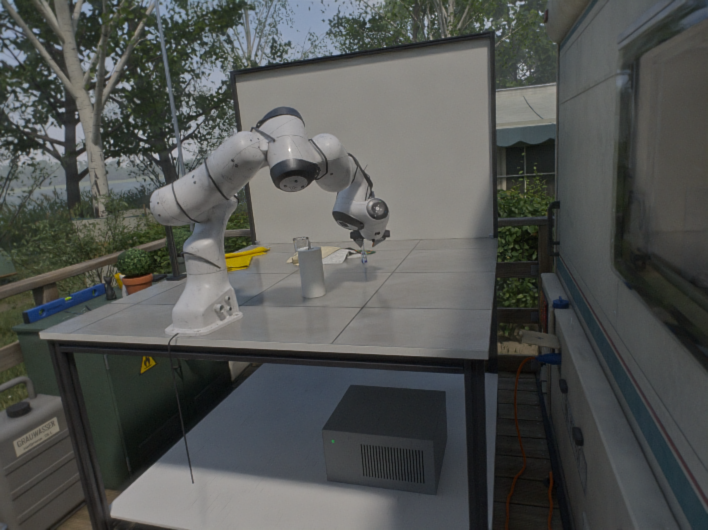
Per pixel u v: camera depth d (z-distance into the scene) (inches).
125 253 85.27
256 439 76.84
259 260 85.27
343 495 62.53
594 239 61.84
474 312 49.74
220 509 61.91
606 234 55.21
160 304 62.73
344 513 59.38
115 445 79.41
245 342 47.39
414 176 89.44
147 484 68.10
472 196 87.24
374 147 90.33
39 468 71.04
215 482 67.27
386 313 51.75
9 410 69.49
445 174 87.71
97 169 322.15
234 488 65.69
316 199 96.23
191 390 96.13
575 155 74.91
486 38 80.45
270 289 65.42
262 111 95.12
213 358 49.52
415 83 85.46
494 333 90.02
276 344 46.38
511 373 111.06
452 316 49.13
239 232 120.55
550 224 94.25
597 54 58.26
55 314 83.92
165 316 57.41
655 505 36.27
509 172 205.59
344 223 59.86
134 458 80.73
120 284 97.53
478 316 48.49
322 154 46.78
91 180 322.36
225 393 108.17
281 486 65.28
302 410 84.47
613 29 50.50
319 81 90.38
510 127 194.41
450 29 587.44
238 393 92.74
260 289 65.86
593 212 62.18
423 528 55.98
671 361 35.46
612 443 43.91
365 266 73.94
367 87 88.06
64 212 588.47
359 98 88.96
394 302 55.25
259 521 59.27
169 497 65.01
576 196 74.65
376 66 86.71
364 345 43.66
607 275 55.07
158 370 86.83
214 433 79.60
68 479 75.50
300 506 61.22
